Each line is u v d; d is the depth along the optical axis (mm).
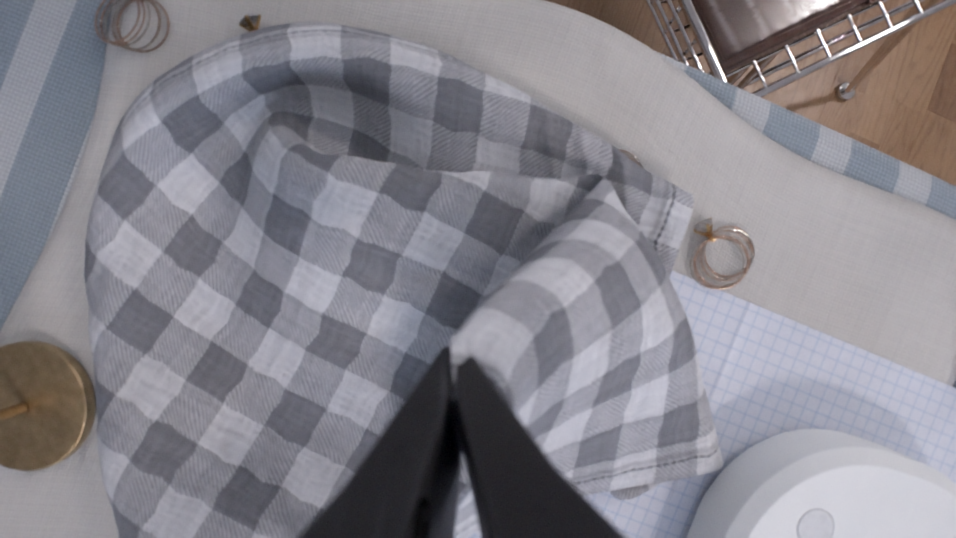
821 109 1129
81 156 202
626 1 1106
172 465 191
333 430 203
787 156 212
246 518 192
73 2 200
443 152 194
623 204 200
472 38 206
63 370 198
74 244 202
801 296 214
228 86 183
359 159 178
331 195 177
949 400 218
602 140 197
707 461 203
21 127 201
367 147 203
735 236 212
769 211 212
